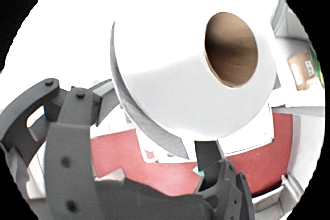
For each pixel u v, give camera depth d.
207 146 0.072
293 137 0.508
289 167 0.433
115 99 0.062
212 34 0.074
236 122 0.064
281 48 0.188
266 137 0.346
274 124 0.768
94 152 2.749
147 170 1.712
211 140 0.068
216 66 0.090
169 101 0.051
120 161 2.073
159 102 0.051
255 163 0.880
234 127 0.066
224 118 0.060
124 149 1.972
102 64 0.390
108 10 0.150
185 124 0.058
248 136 0.357
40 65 0.166
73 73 0.353
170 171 1.495
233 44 0.060
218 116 0.059
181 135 0.062
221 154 0.058
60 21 0.091
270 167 0.722
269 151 0.779
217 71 0.084
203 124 0.060
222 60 0.082
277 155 0.684
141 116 0.070
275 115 0.762
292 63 0.143
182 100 0.051
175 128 0.059
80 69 0.353
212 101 0.053
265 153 0.813
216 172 0.052
